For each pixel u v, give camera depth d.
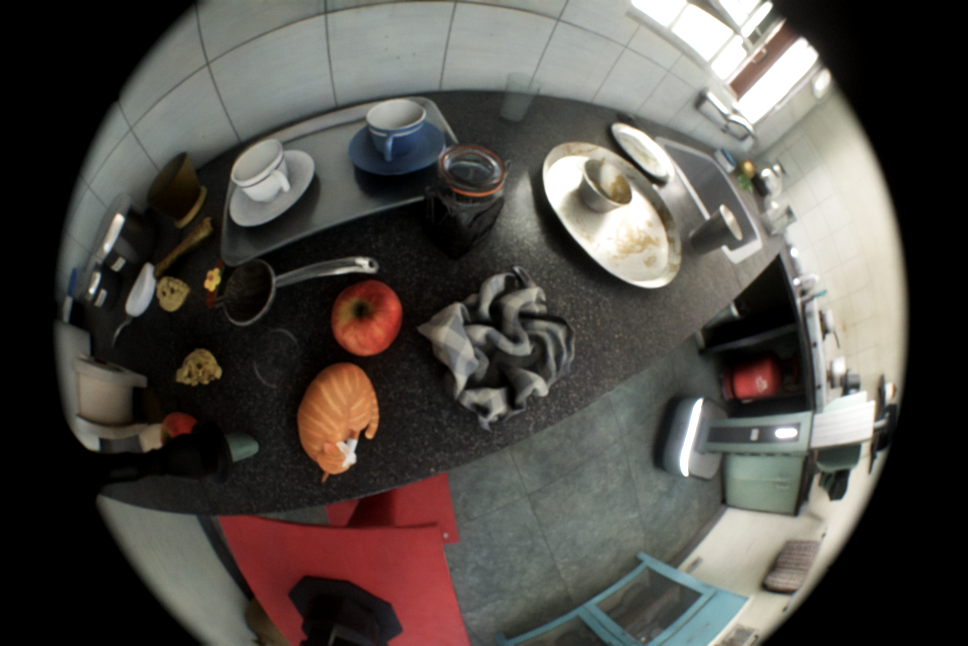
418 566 0.291
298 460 0.207
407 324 0.269
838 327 0.526
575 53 0.341
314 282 0.258
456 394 0.225
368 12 0.176
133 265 0.150
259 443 0.199
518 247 0.321
